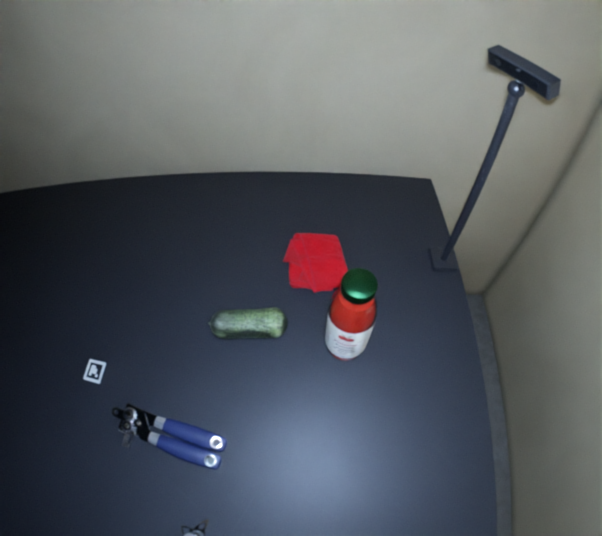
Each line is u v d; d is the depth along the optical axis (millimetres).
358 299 399
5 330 582
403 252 707
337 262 670
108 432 469
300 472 445
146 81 739
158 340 586
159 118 840
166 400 514
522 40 550
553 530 593
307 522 394
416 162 912
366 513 399
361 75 713
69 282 670
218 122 853
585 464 581
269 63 705
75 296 646
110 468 429
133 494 406
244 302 637
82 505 379
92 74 703
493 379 1206
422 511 393
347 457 458
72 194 882
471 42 592
